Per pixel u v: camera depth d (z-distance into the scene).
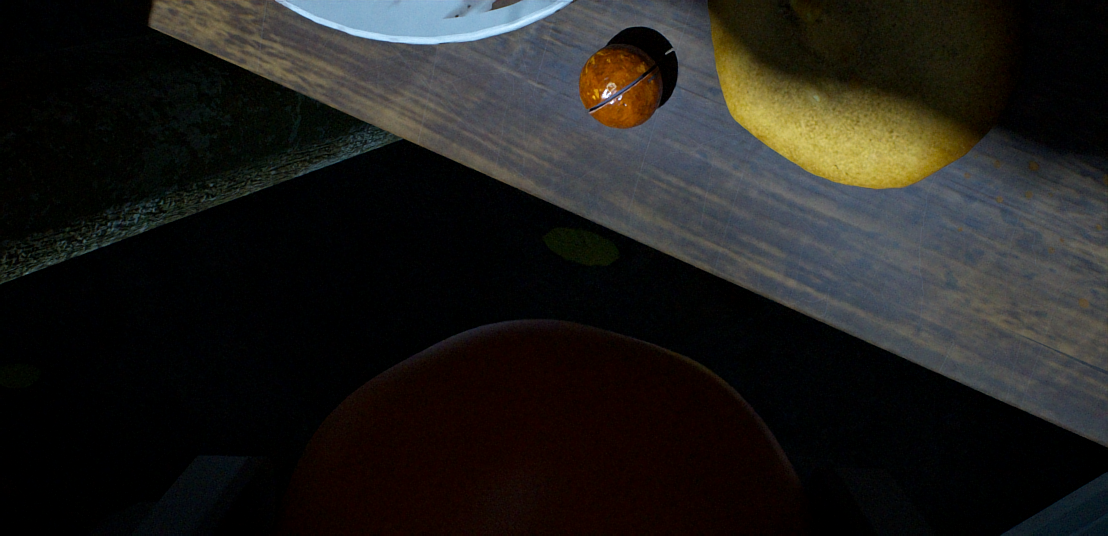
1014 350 0.413
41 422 1.738
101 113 0.526
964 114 0.389
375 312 1.514
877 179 0.404
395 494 0.113
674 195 0.439
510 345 0.121
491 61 0.451
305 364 1.566
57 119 0.505
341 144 0.699
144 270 1.616
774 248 0.432
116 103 0.534
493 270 1.447
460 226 1.448
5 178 0.477
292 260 1.536
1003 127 0.397
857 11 0.392
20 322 1.708
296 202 1.515
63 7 1.562
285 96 0.634
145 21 0.496
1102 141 0.389
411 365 0.125
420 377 0.121
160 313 1.624
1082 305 0.401
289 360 1.573
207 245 1.574
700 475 0.115
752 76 0.407
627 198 0.445
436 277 1.474
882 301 0.423
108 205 0.531
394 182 1.463
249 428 1.619
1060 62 0.387
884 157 0.399
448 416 0.116
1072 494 1.171
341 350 1.543
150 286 1.619
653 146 0.438
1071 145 0.392
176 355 1.631
